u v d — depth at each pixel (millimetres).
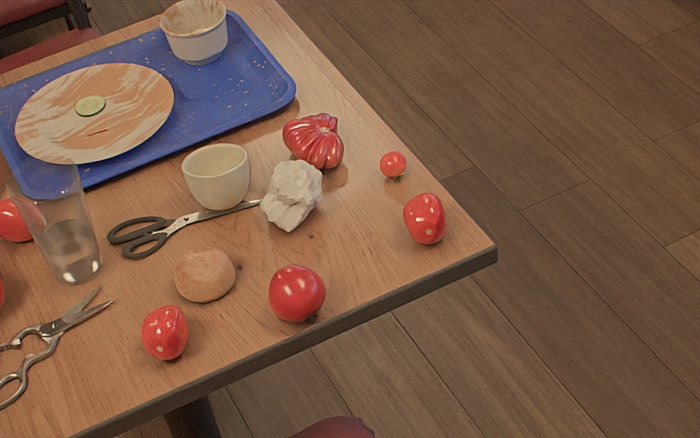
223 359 1419
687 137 2709
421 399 2290
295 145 1625
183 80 1821
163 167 1686
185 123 1745
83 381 1424
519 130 2805
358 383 2339
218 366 1412
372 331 2429
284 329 1439
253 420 2310
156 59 1870
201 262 1471
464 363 2338
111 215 1629
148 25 1947
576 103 2847
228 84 1798
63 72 1859
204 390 1415
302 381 2361
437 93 2945
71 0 2421
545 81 2921
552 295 2431
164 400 1396
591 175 2665
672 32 2989
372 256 1506
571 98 2862
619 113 2800
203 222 1594
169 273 1534
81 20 2450
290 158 1662
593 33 3031
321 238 1541
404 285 1465
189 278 1468
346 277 1486
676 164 2652
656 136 2726
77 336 1478
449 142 2809
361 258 1506
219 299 1489
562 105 2848
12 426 1390
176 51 1824
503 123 2831
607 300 2402
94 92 1815
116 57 1878
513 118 2839
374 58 3083
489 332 2385
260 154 1677
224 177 1544
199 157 1604
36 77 1851
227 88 1792
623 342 2321
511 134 2799
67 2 2624
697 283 2401
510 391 2275
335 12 3255
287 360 2405
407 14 3201
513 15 3133
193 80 1818
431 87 2965
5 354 1473
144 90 1788
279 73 1773
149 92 1781
